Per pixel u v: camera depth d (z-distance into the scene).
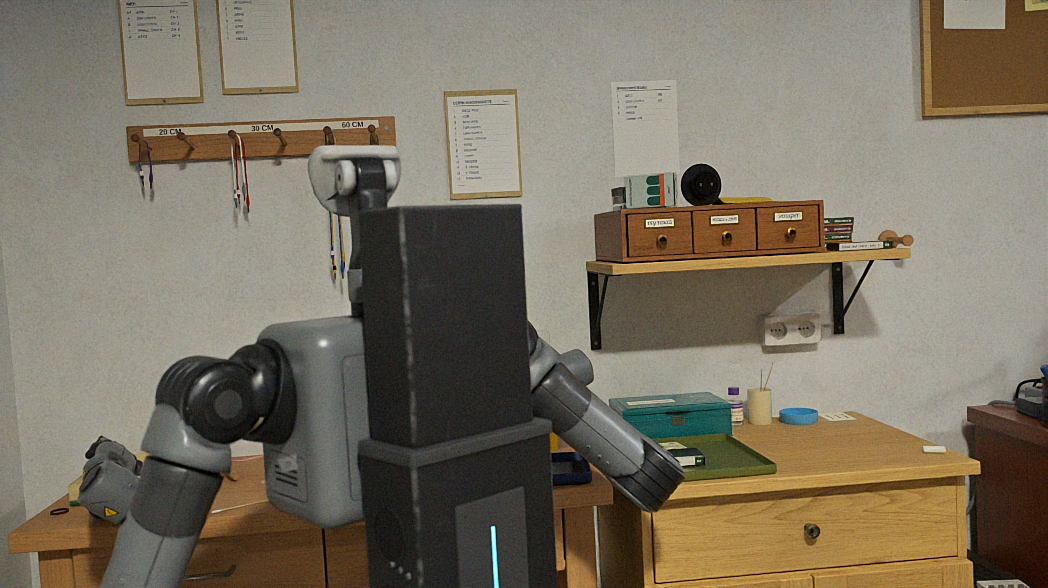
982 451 2.026
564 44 1.968
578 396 1.304
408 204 1.955
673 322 2.031
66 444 1.913
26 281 1.885
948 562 1.619
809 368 2.070
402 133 1.945
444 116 1.952
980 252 2.095
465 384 1.028
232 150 1.837
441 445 0.994
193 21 1.882
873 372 2.086
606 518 1.918
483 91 1.952
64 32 1.863
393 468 0.990
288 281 1.939
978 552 2.065
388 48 1.931
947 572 1.611
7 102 1.860
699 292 2.033
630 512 1.659
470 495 1.016
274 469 1.117
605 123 1.988
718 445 1.795
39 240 1.883
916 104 2.057
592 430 1.300
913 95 2.055
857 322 2.075
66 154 1.878
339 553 1.542
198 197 1.910
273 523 1.505
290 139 1.906
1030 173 2.095
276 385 1.053
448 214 1.008
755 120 2.022
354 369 1.059
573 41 1.970
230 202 1.917
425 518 0.974
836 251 1.789
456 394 1.019
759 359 2.056
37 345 1.895
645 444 1.320
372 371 1.031
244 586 1.529
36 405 1.902
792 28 2.018
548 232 1.990
